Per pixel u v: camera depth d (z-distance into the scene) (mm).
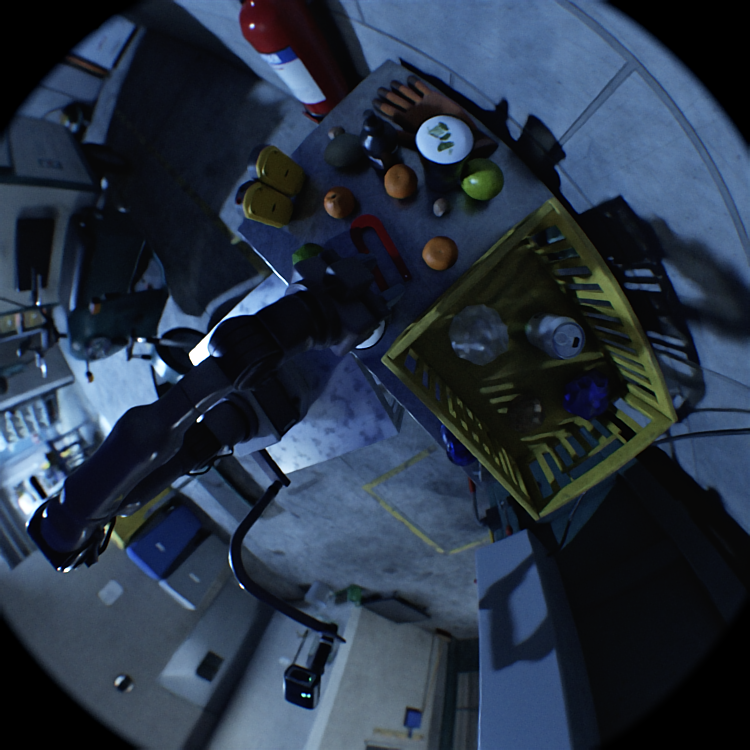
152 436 144
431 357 466
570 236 229
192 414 167
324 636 371
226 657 2063
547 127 227
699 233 135
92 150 984
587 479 319
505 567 444
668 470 513
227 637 2293
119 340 1064
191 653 1823
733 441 199
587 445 366
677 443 406
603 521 542
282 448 800
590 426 388
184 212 1377
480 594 428
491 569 466
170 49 861
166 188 1339
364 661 1828
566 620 310
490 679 249
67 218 823
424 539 1839
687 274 186
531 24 101
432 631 2568
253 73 920
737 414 178
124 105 1110
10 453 3076
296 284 208
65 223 832
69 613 1125
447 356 458
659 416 265
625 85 93
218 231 1372
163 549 2176
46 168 568
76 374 2738
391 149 301
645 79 72
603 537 505
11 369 1820
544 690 180
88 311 829
